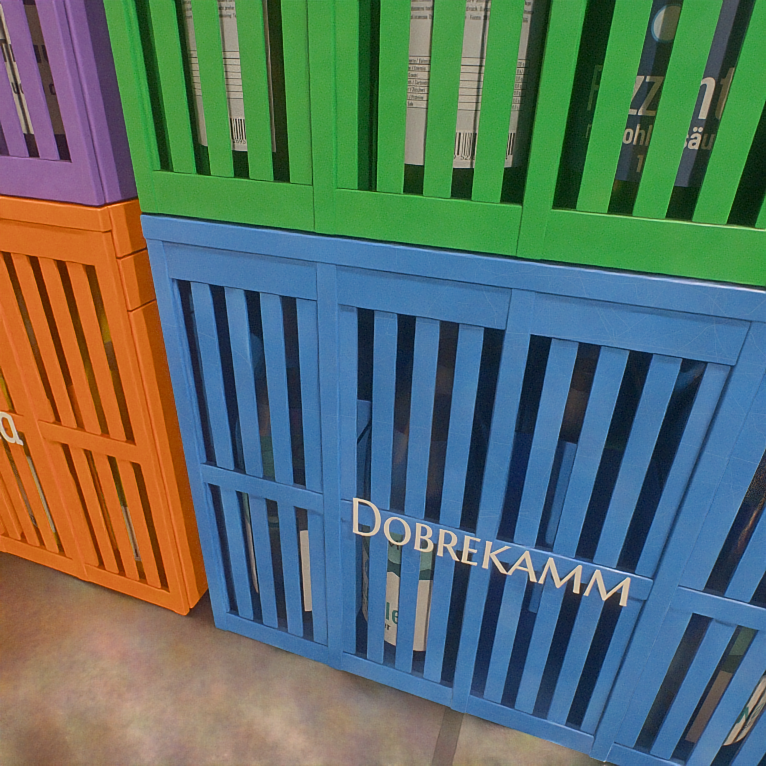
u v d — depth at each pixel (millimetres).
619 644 322
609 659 330
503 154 224
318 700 408
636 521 392
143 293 342
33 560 502
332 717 398
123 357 344
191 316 337
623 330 239
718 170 203
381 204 248
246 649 442
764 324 219
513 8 201
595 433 266
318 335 290
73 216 306
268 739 383
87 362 404
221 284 296
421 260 252
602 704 349
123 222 317
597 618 318
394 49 219
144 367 355
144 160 276
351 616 390
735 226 208
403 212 246
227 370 386
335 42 225
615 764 376
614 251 225
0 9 279
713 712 323
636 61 196
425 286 259
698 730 345
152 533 459
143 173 279
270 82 254
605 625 432
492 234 238
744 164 200
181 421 352
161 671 424
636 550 375
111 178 303
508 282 244
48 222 314
